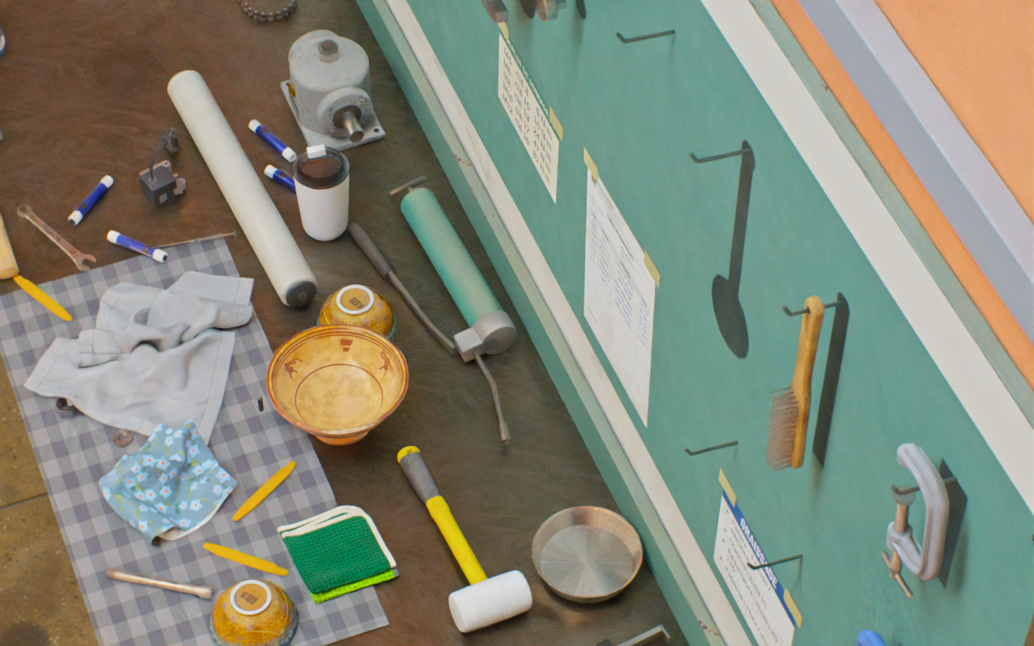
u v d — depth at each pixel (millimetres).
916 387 2322
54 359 3610
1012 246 2024
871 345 2398
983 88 2063
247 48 4036
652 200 2915
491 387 3556
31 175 3857
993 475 2212
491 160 3659
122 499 3408
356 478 3482
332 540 3386
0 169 3865
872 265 2339
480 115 3556
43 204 3817
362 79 3840
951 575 2371
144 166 3868
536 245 3555
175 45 4041
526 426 3540
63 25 4072
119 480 3407
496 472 3488
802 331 2449
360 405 3517
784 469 2742
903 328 2311
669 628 3322
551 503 3454
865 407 2459
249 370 3604
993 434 2187
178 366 3570
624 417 3375
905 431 2378
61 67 4009
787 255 2544
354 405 3520
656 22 2723
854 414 2493
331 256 3747
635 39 2659
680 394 3028
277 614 3281
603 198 3097
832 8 2224
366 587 3363
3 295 3697
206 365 3594
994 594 2286
